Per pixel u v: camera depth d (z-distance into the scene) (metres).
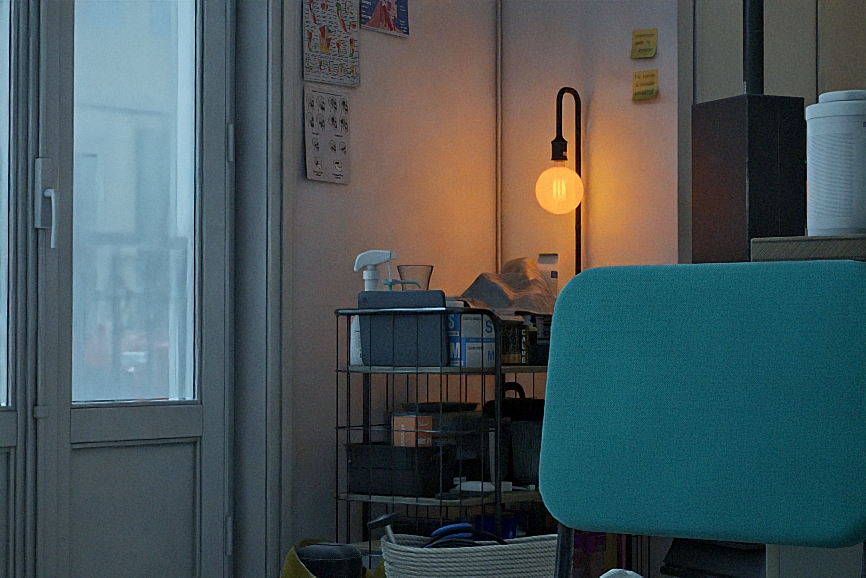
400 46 4.998
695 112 4.630
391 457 4.380
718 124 4.539
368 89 4.891
